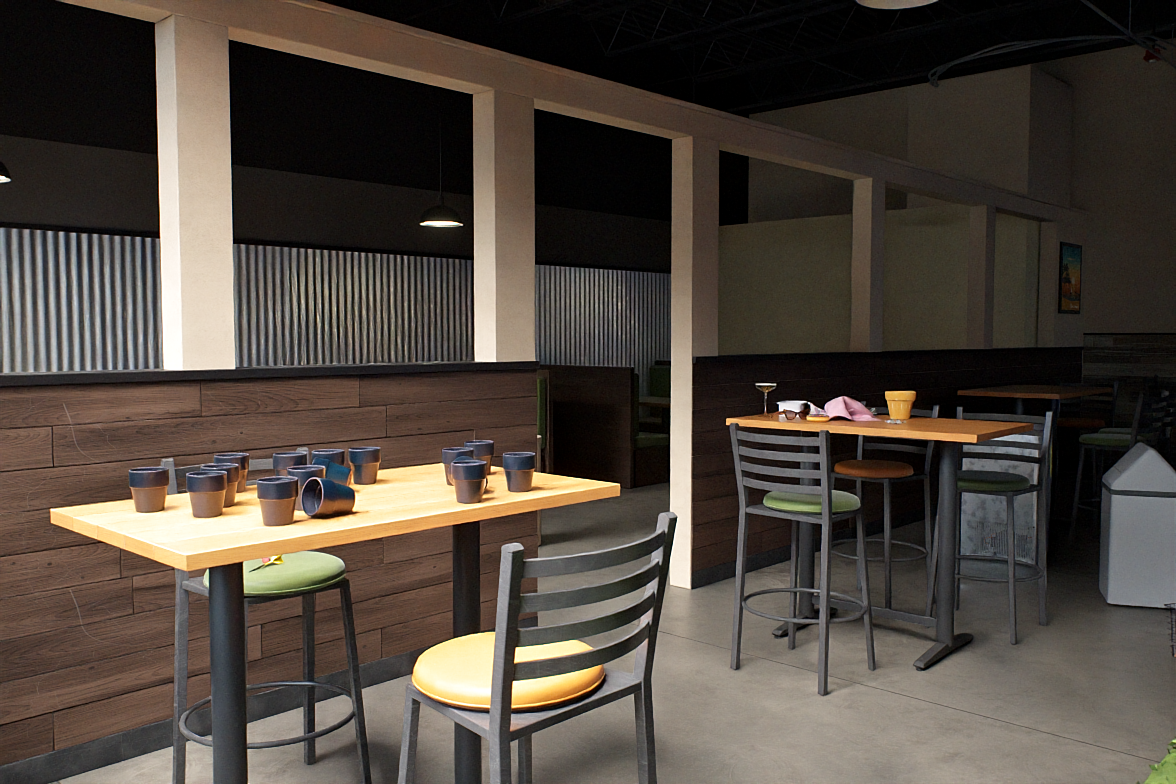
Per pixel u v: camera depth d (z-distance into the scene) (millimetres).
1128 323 10122
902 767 3343
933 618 4533
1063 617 5115
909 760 3398
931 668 4335
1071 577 5958
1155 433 6737
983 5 10452
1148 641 4715
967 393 7170
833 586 5746
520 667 1847
